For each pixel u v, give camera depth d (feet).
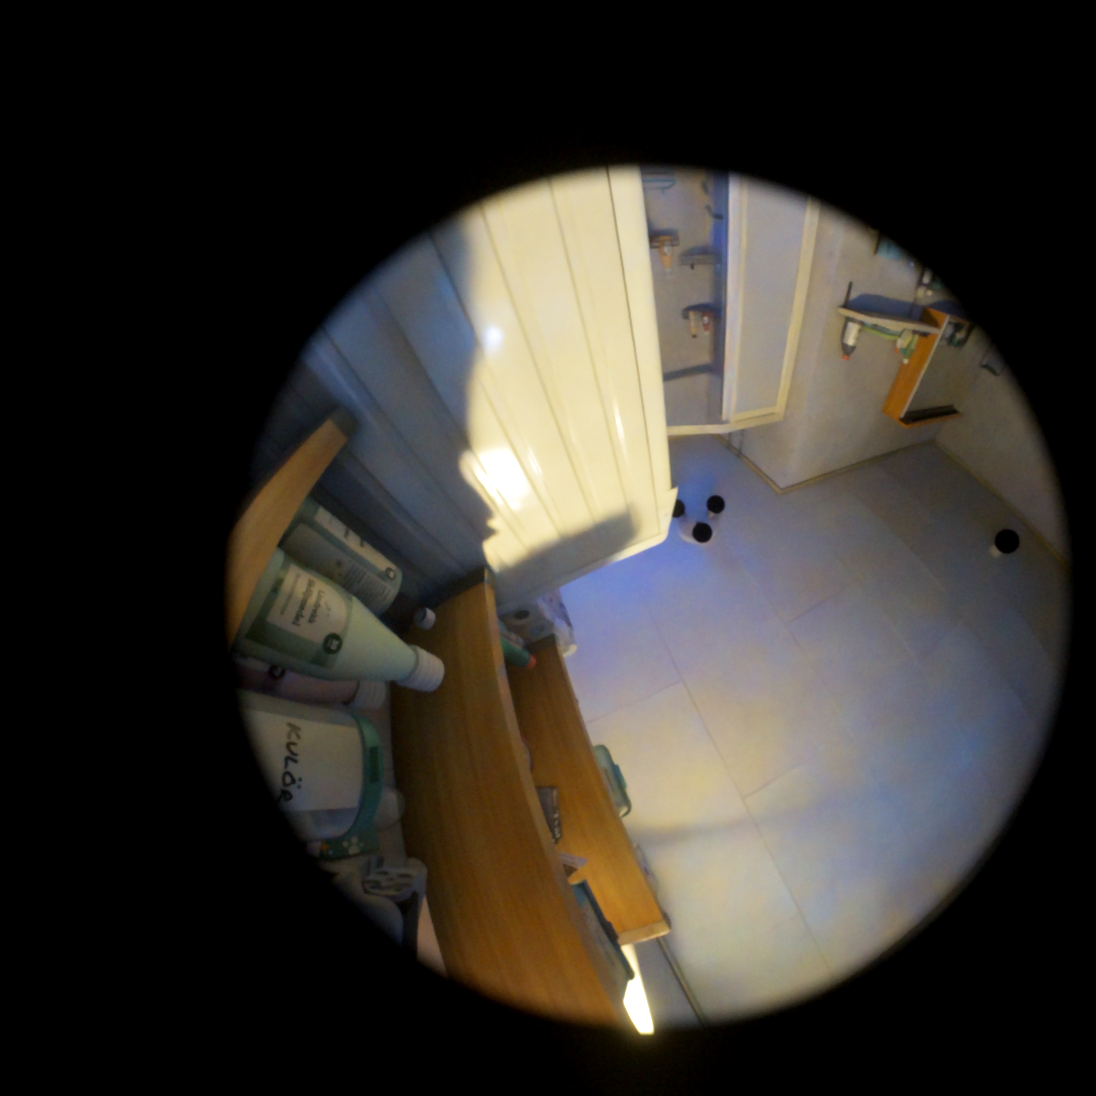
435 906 0.677
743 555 5.091
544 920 0.676
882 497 5.516
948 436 6.001
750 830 2.981
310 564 0.598
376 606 0.880
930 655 3.660
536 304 0.670
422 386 0.711
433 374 0.696
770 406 4.237
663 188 2.295
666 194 2.389
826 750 3.335
